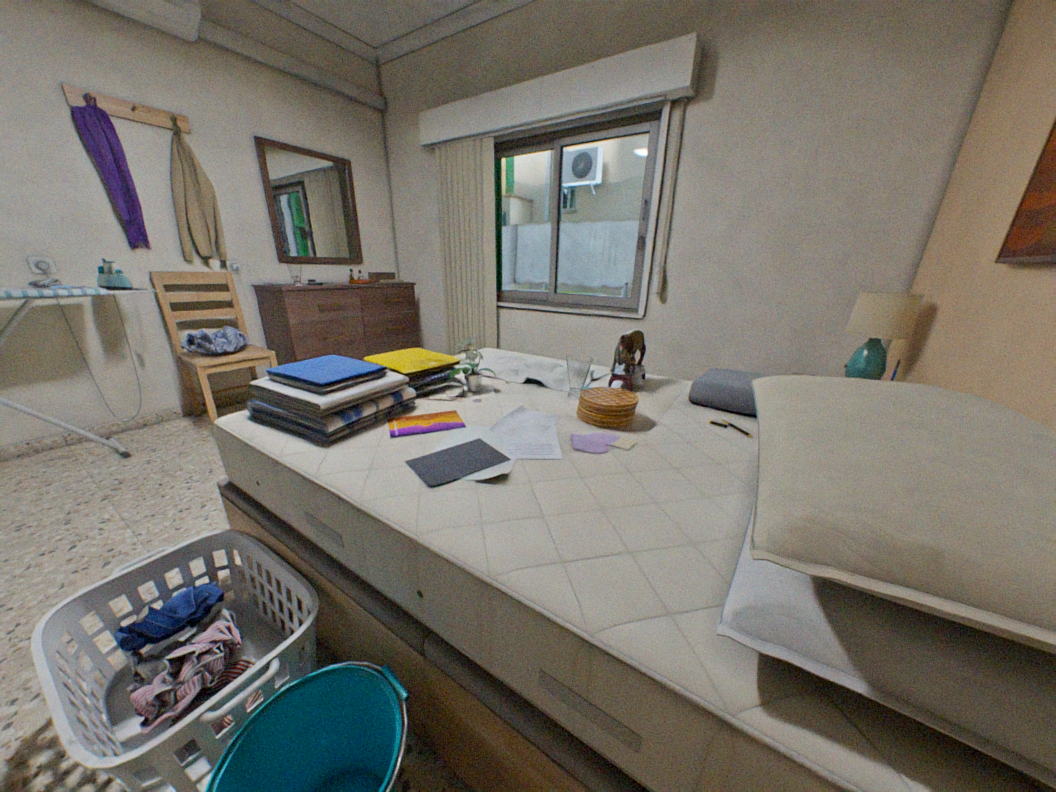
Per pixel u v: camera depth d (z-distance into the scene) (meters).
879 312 1.475
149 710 0.789
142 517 1.540
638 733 0.462
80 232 2.014
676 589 0.540
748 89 1.919
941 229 1.589
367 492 0.758
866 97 1.705
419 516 0.686
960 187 1.500
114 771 0.605
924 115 1.627
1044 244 0.886
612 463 0.884
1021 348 0.927
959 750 0.363
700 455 0.930
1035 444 0.426
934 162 1.648
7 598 1.164
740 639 0.408
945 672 0.346
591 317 2.738
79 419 2.146
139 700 0.790
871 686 0.364
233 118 2.449
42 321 1.968
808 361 2.096
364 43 2.969
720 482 0.813
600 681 0.474
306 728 0.719
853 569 0.333
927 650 0.360
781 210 1.980
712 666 0.436
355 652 0.911
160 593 1.001
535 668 0.543
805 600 0.414
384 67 3.142
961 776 0.344
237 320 2.605
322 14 2.644
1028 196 0.992
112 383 2.228
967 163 1.488
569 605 0.515
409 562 0.662
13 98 1.768
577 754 0.538
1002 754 0.315
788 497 0.391
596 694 0.485
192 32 2.153
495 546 0.616
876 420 0.488
